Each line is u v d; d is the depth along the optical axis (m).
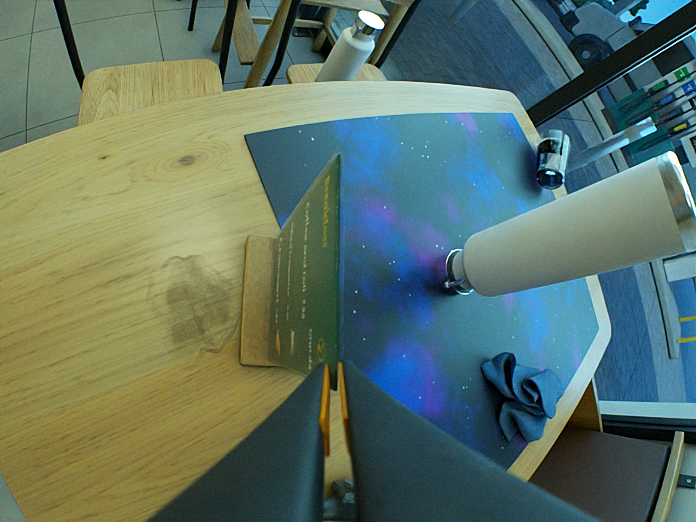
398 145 0.389
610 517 0.431
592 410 0.726
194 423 0.221
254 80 0.891
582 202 0.191
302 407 0.077
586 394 0.741
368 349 0.302
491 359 0.369
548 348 0.438
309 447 0.056
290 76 0.704
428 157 0.408
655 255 0.150
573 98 0.599
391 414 0.066
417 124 0.418
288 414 0.073
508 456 0.351
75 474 0.164
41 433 0.161
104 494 0.170
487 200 0.445
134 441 0.195
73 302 0.201
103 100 0.493
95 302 0.210
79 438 0.175
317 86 0.361
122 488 0.178
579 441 0.707
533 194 0.523
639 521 0.379
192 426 0.220
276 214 0.296
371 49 0.532
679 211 0.123
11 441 0.146
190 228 0.260
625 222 0.157
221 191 0.280
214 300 0.255
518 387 0.355
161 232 0.248
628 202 0.154
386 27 0.842
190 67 0.595
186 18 1.118
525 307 0.429
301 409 0.076
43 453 0.157
